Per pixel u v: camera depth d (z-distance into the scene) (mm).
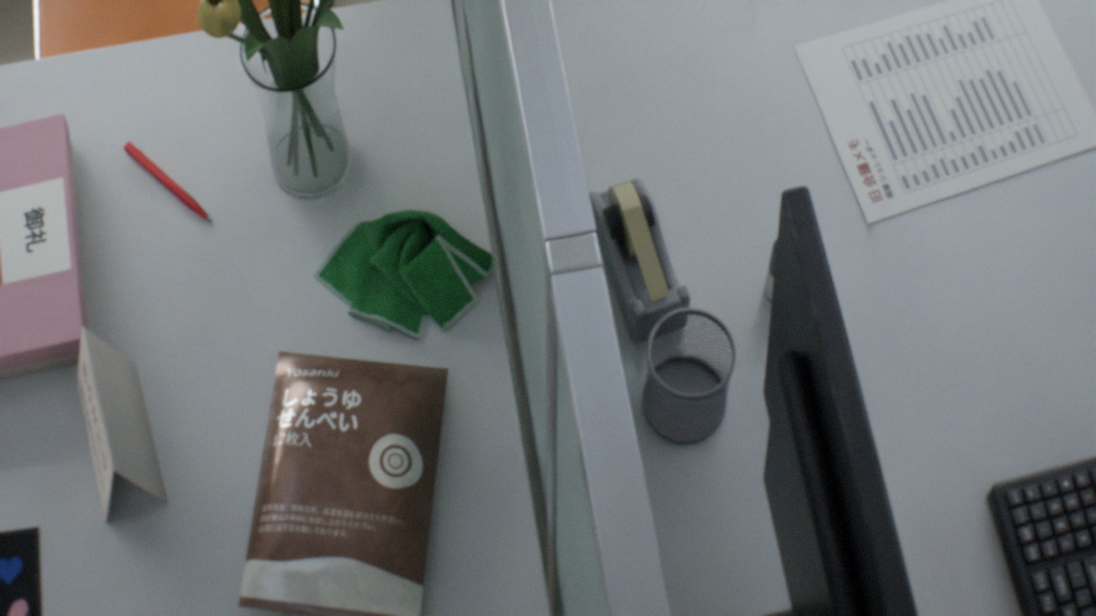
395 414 1519
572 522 1222
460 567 1486
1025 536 1432
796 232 1151
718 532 1475
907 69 1734
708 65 1746
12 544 1501
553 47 1172
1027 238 1624
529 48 1172
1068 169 1665
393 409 1522
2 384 1591
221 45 1802
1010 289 1594
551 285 1082
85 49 2141
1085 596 1400
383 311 1613
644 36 1768
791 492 1192
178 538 1505
